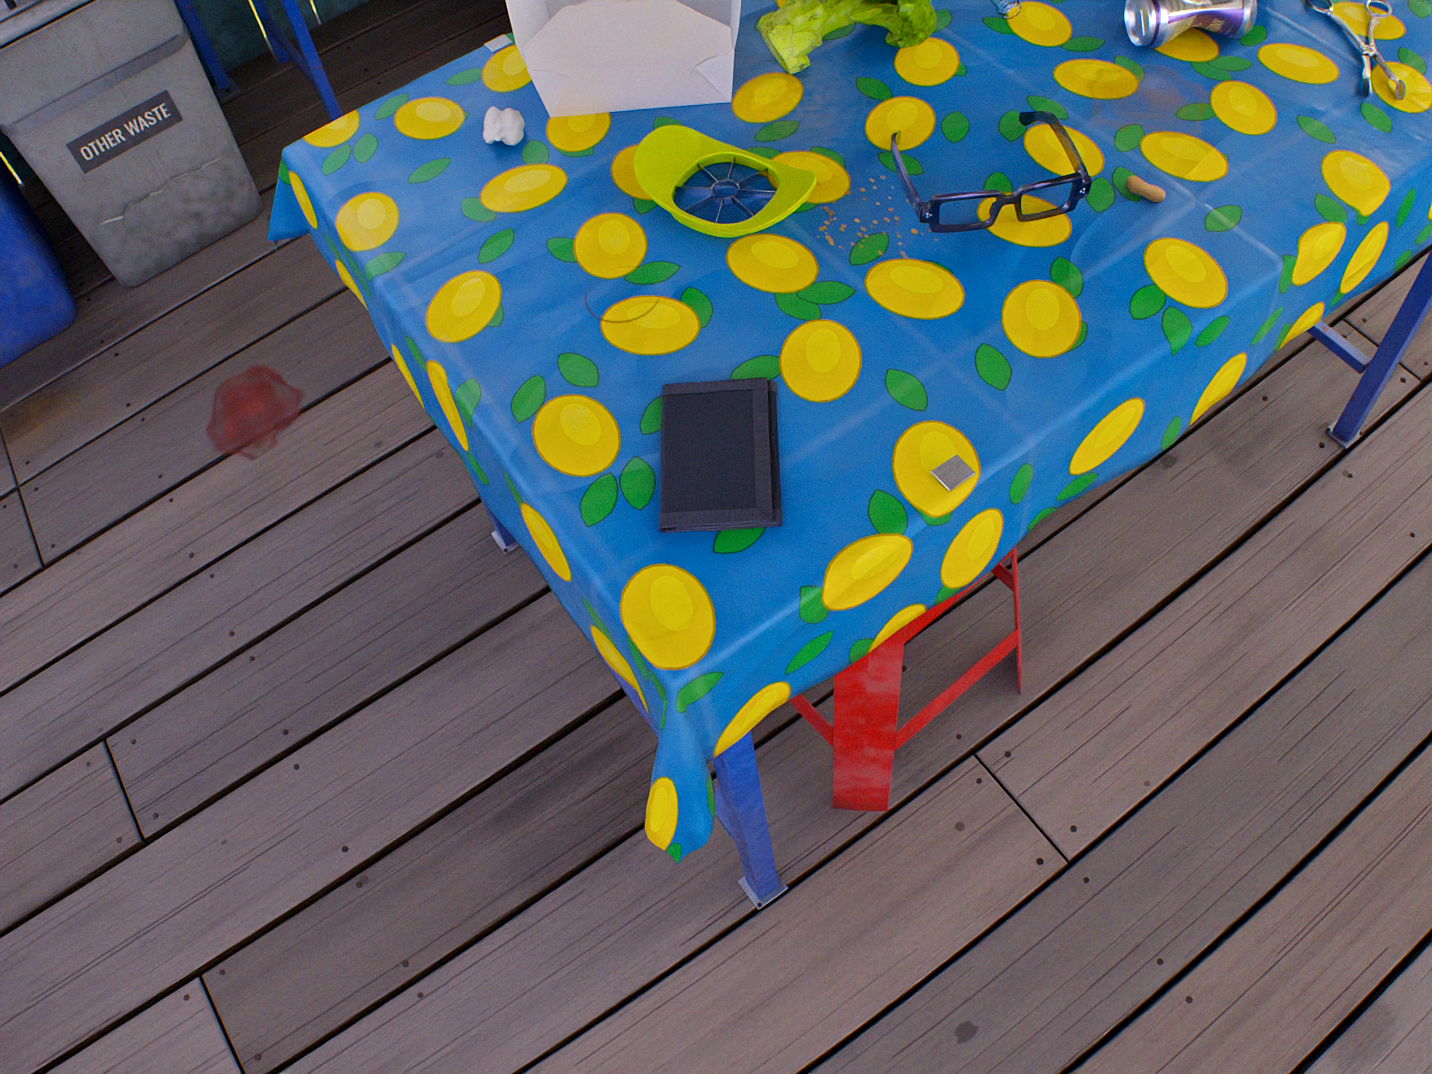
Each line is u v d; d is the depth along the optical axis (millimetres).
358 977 1355
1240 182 920
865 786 1364
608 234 946
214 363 1941
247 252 2089
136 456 1841
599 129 1023
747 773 998
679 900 1376
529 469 822
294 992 1349
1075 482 894
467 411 860
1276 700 1436
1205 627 1503
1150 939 1293
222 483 1793
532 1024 1308
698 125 1013
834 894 1363
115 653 1638
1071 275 876
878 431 813
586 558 778
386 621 1626
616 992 1322
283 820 1475
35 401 1941
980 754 1441
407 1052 1299
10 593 1716
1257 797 1370
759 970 1321
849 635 819
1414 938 1251
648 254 929
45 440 1886
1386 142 936
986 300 870
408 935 1380
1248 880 1316
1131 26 1026
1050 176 940
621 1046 1286
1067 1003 1265
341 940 1382
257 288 2031
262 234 2112
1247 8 976
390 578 1665
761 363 855
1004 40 1048
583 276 922
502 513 920
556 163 1003
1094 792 1398
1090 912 1319
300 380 1893
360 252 966
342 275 1089
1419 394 1675
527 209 973
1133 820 1373
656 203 961
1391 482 1595
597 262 929
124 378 1945
